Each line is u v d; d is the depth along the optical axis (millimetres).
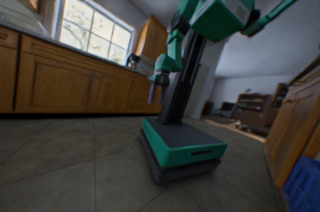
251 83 3319
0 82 558
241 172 501
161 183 329
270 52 1908
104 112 1010
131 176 367
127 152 511
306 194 211
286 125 467
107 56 1404
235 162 588
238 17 403
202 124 1589
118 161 435
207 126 1497
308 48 1645
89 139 577
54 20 958
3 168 317
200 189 360
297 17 1181
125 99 1105
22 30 546
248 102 3287
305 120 310
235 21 411
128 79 1061
